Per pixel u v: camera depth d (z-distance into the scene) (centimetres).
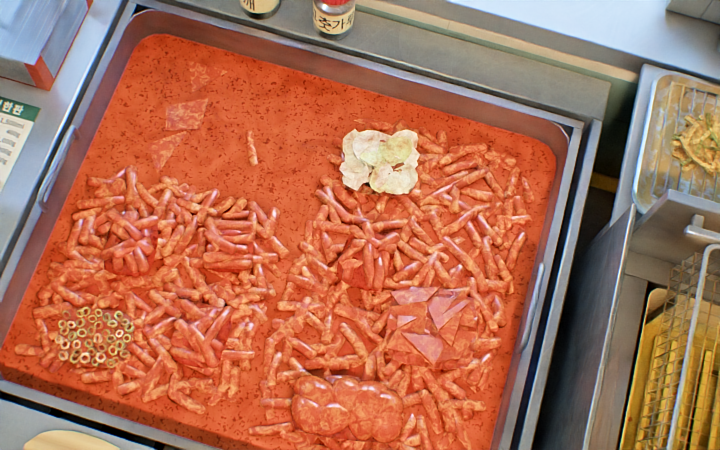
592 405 87.6
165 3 117.7
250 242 108.0
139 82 118.0
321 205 113.3
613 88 117.5
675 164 104.8
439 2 111.0
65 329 104.9
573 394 96.3
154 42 120.2
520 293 110.7
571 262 106.6
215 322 103.8
